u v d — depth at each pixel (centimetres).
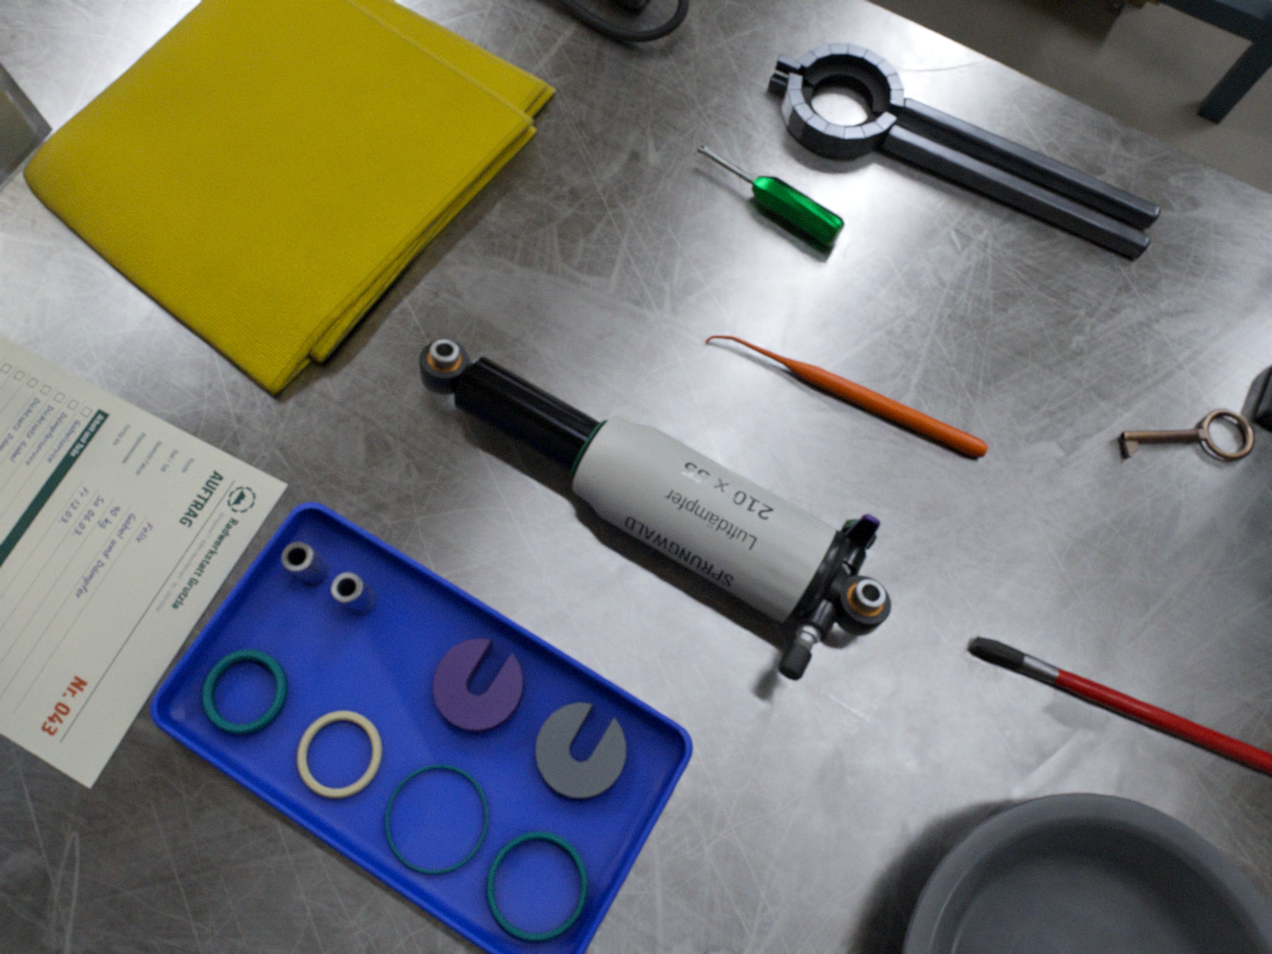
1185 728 40.6
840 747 40.9
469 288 47.8
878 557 43.6
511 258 48.4
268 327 46.0
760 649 42.1
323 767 39.9
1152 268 48.9
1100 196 49.0
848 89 52.3
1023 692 41.8
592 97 51.8
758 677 41.8
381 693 41.0
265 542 43.3
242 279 46.6
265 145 49.2
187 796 39.7
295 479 44.4
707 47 53.0
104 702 40.8
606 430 41.0
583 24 53.4
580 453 41.2
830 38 53.4
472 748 40.3
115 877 38.6
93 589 42.4
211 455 44.6
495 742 40.4
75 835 39.1
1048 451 45.5
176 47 51.1
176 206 47.8
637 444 40.5
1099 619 42.9
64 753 40.1
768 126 51.4
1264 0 146.2
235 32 51.5
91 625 41.9
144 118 49.6
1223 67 167.1
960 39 167.8
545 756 39.5
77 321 46.8
